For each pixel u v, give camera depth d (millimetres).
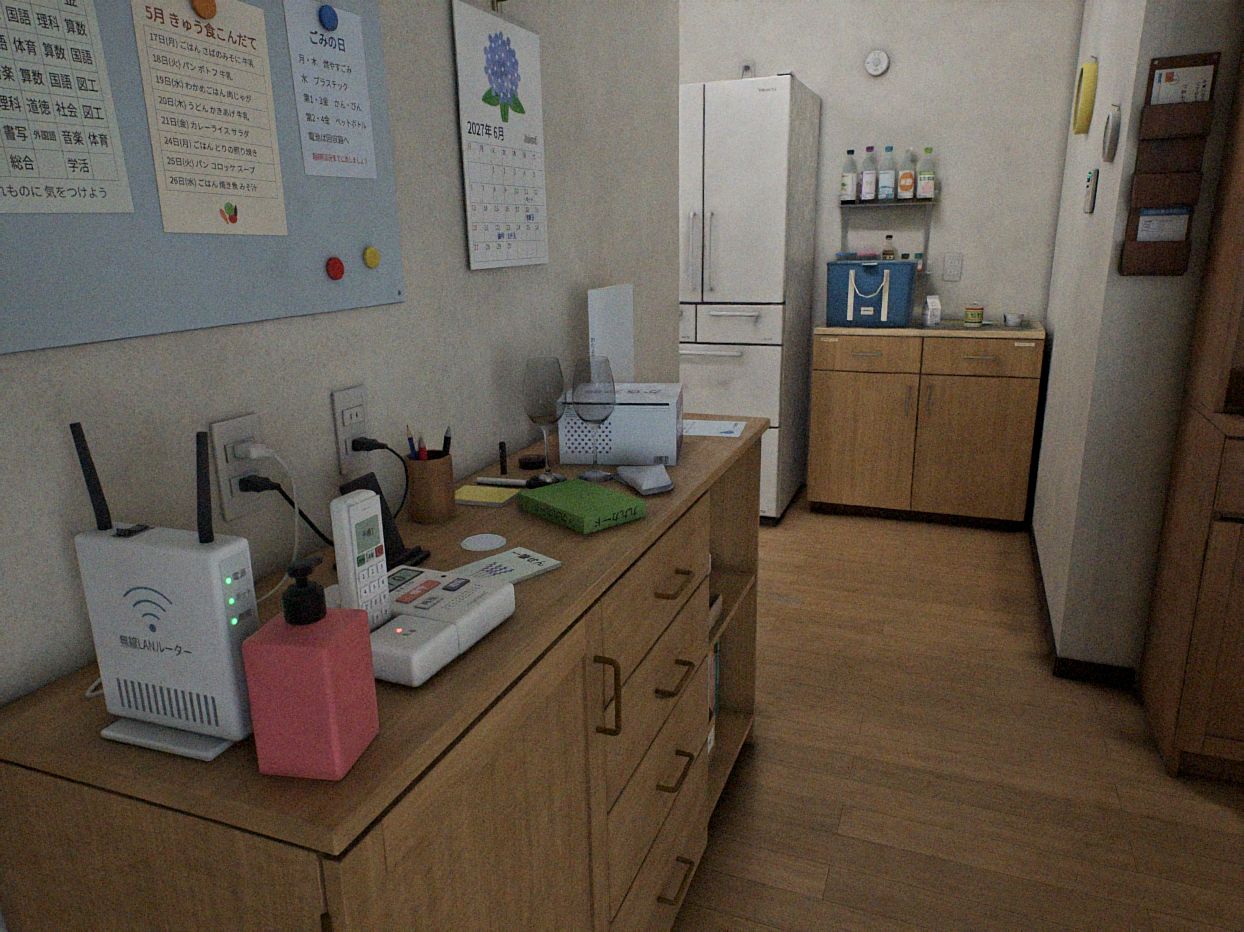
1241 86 2095
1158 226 2278
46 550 902
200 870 751
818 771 2224
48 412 892
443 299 1535
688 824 1685
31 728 829
